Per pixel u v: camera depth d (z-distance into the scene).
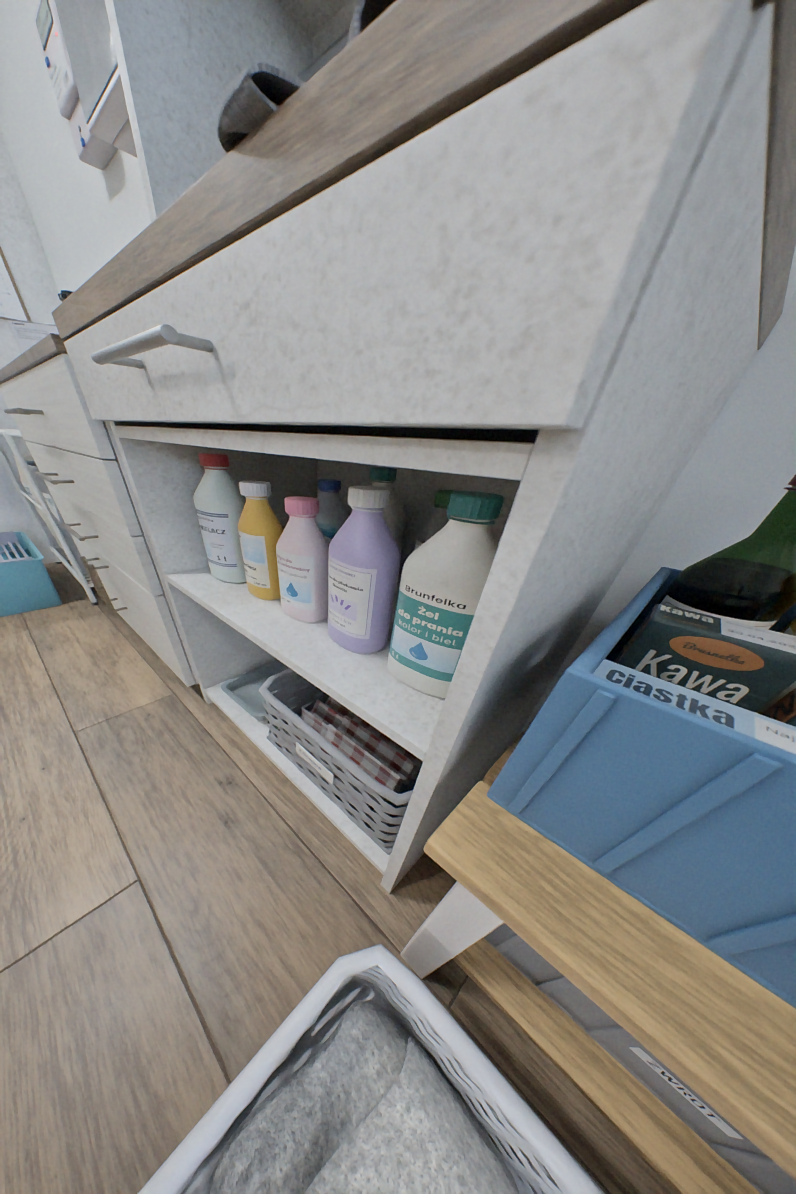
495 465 0.152
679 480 0.358
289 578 0.440
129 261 0.242
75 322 0.352
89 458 0.543
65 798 0.605
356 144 0.119
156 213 0.392
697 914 0.176
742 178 0.106
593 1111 0.345
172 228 0.199
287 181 0.141
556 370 0.109
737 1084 0.142
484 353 0.120
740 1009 0.162
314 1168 0.270
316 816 0.601
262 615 0.486
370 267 0.134
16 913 0.459
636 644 0.259
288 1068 0.354
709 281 0.132
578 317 0.101
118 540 0.652
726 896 0.162
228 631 0.764
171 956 0.430
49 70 0.677
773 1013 0.161
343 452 0.208
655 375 0.144
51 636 1.065
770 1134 0.132
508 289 0.109
